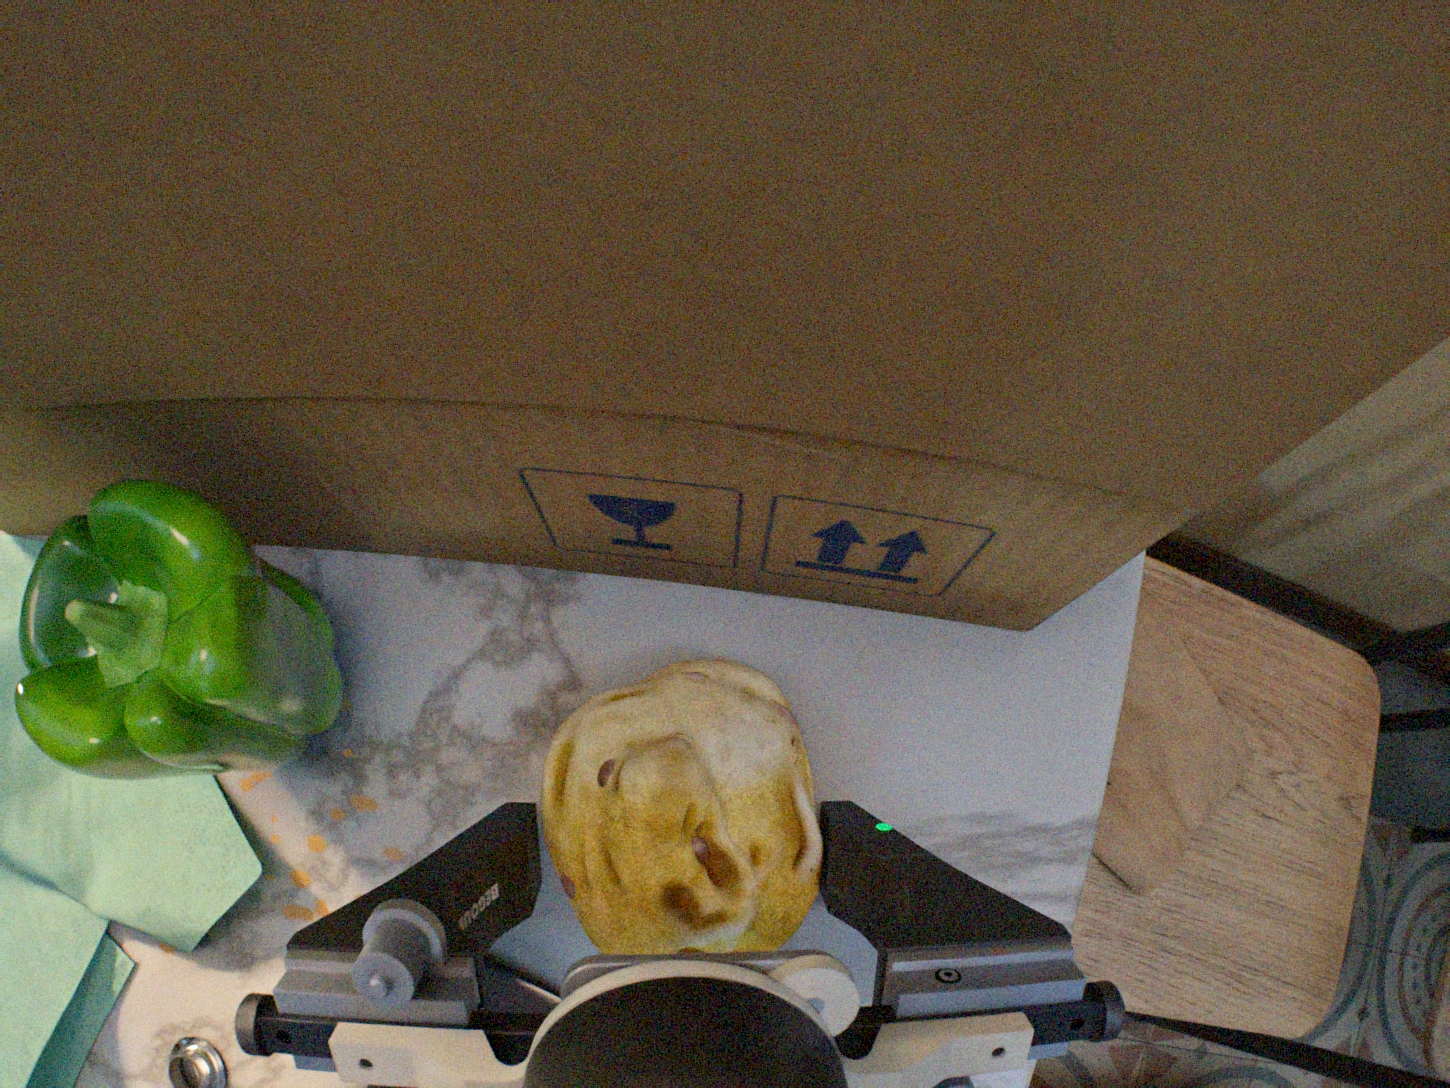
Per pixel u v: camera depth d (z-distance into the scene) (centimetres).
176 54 5.8
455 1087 12.9
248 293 10.7
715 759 21.1
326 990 13.8
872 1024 14.7
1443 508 69.9
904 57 6.3
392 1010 13.9
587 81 7.0
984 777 25.6
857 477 17.0
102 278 9.8
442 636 25.3
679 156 8.1
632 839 20.1
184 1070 22.8
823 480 17.4
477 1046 13.5
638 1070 10.1
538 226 9.5
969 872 25.2
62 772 23.0
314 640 21.3
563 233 9.6
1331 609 100.3
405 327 12.0
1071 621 26.5
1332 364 9.4
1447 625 50.7
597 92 7.1
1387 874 102.5
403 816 24.5
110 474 19.0
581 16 6.1
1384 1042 99.1
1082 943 53.5
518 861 20.4
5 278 9.2
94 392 13.6
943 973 15.3
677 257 10.1
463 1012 14.0
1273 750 56.2
